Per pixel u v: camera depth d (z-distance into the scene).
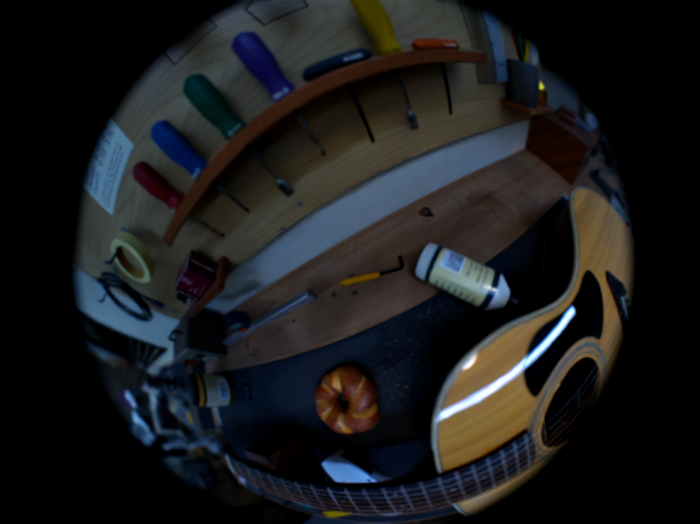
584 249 0.062
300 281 0.348
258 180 0.182
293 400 0.226
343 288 0.300
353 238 0.342
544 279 0.135
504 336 0.091
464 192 0.284
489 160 0.279
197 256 0.205
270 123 0.095
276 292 0.364
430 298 0.228
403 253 0.284
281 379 0.254
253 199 0.199
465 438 0.062
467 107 0.157
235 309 0.407
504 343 0.088
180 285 0.184
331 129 0.163
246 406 0.245
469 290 0.169
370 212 0.318
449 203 0.288
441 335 0.198
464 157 0.262
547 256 0.141
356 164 0.213
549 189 0.187
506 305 0.145
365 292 0.280
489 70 0.089
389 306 0.254
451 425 0.074
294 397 0.228
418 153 0.221
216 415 0.259
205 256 0.231
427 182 0.296
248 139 0.097
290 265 0.362
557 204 0.164
